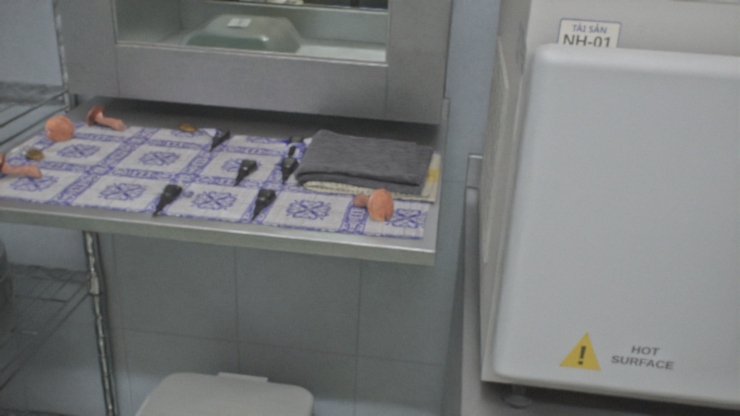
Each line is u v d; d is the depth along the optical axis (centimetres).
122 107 124.1
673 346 68.4
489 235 83.6
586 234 64.9
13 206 87.7
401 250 82.8
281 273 144.8
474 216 119.5
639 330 68.2
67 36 114.5
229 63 113.0
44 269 151.6
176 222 85.8
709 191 61.9
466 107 126.4
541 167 62.9
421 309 144.1
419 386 151.8
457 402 83.2
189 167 101.0
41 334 158.8
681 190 62.2
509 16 87.4
